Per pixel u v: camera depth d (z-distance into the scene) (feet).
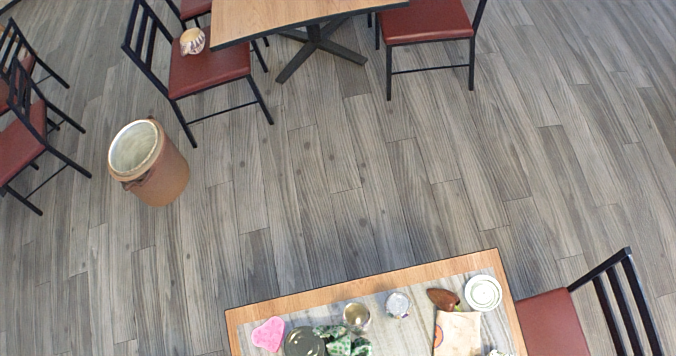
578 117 7.284
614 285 4.097
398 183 6.940
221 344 6.358
